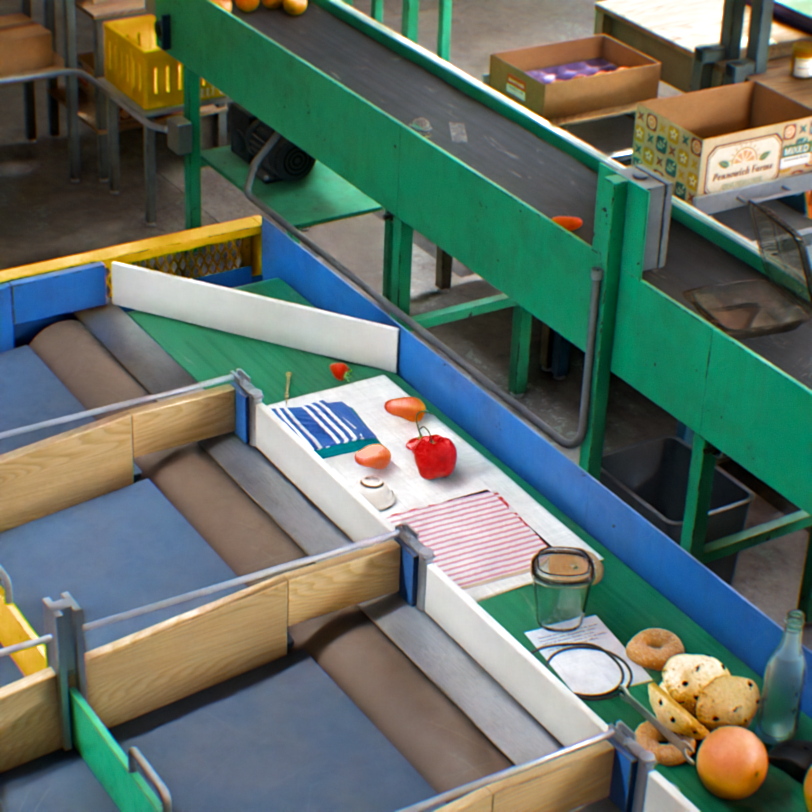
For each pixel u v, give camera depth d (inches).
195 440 138.52
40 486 133.26
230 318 152.16
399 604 123.36
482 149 207.55
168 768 112.83
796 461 159.68
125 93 259.63
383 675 117.75
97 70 267.29
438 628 121.15
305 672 119.43
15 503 132.78
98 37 265.02
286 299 158.40
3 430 143.71
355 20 240.20
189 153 248.78
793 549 201.33
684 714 108.32
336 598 121.20
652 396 175.03
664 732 110.57
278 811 109.48
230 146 252.63
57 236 259.73
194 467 137.17
